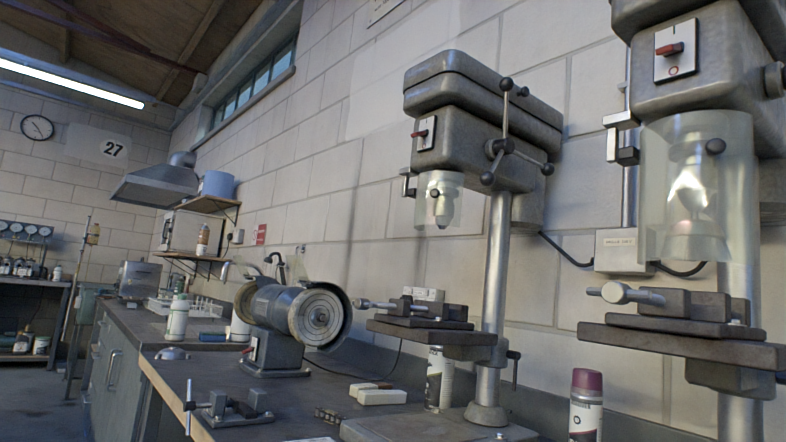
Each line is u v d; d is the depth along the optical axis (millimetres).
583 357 898
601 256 858
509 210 930
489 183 739
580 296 926
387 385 1125
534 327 1004
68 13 3862
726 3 463
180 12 3763
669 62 489
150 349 1528
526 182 919
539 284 1010
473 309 1152
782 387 653
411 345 1318
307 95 2313
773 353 357
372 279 1543
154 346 1536
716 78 456
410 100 842
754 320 567
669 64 489
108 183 5268
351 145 1836
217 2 3310
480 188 935
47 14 3746
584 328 485
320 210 1957
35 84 4884
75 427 2980
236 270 2718
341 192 1836
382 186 1598
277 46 3245
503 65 1224
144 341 1528
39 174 4866
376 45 1811
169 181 3553
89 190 5147
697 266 739
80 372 3754
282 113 2567
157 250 5038
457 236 1252
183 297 1638
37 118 4863
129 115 5443
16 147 4755
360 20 1977
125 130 5408
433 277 1296
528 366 994
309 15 2499
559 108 1053
